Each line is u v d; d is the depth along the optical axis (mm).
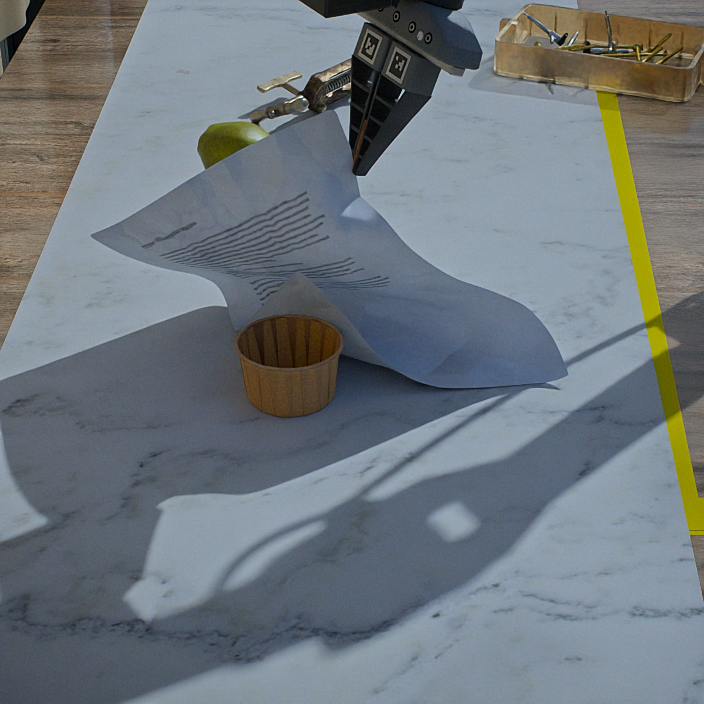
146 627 947
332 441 1104
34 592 973
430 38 1016
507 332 1179
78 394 1154
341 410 1135
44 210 1397
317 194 1089
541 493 1053
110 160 1476
